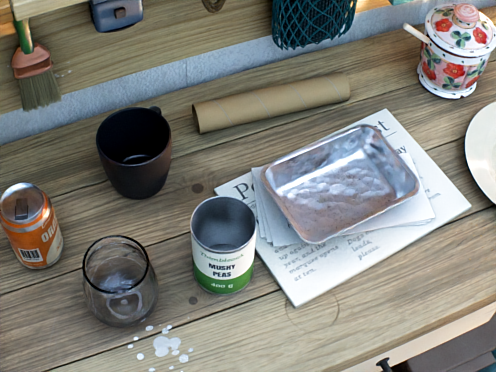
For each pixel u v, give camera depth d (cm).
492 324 144.5
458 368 139.2
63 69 97.3
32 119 104.6
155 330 86.4
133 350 84.8
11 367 82.6
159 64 104.3
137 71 103.6
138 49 100.3
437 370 138.6
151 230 94.6
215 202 85.5
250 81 110.2
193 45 104.1
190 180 99.3
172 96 108.0
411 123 106.4
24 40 86.7
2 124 102.7
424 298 89.8
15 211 82.3
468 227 96.1
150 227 94.8
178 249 93.0
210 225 89.0
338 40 118.8
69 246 92.7
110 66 100.6
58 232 88.1
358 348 85.7
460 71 103.4
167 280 90.4
